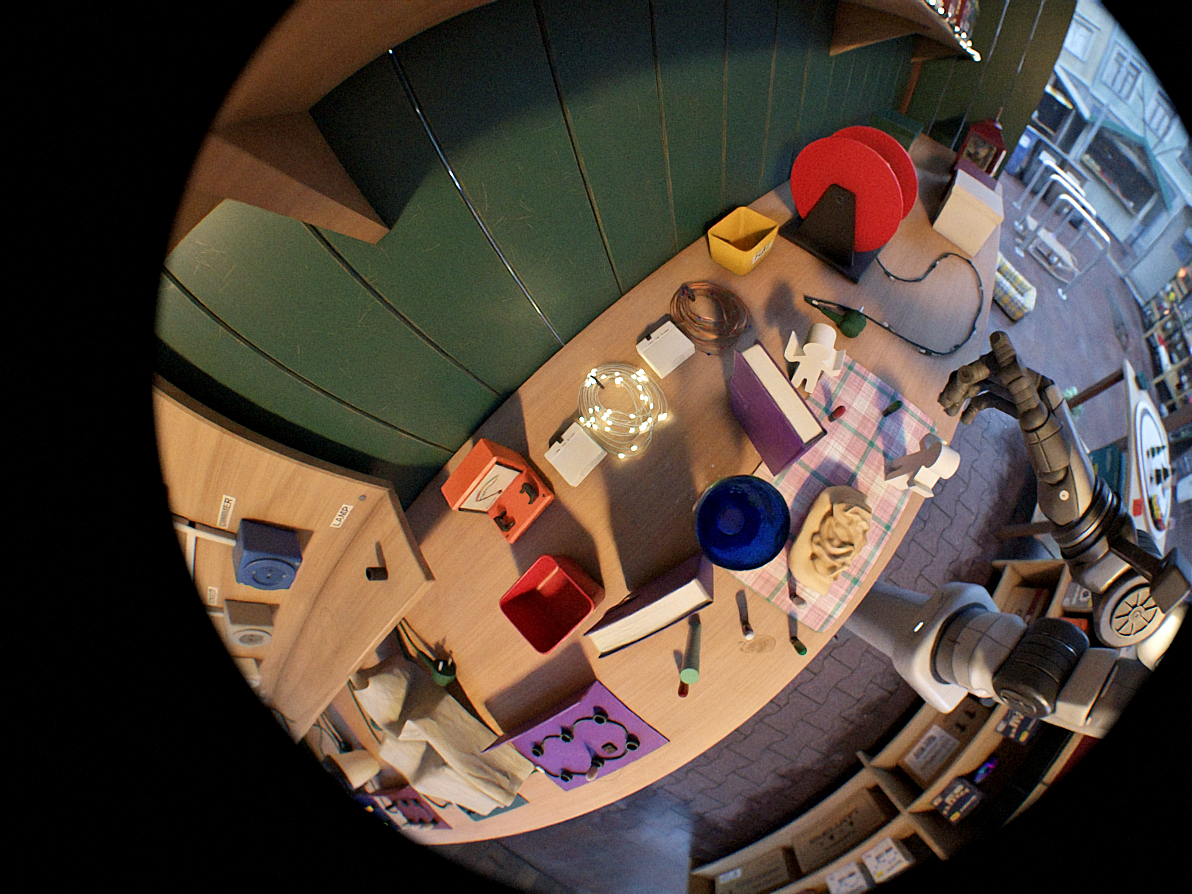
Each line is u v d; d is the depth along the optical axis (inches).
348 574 7.54
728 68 11.94
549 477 14.30
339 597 6.76
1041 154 82.93
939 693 9.96
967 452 46.40
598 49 7.47
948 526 40.96
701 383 16.31
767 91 15.05
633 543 12.94
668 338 16.59
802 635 10.67
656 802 19.98
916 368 16.24
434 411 12.28
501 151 8.09
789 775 22.51
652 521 13.39
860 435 14.64
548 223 11.84
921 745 17.62
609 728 8.40
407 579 8.11
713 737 8.30
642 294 19.02
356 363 7.60
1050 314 61.12
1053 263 72.29
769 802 19.24
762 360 10.40
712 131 14.85
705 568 9.78
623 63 8.59
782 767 23.69
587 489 14.06
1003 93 19.54
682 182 16.26
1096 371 51.04
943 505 42.73
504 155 8.29
